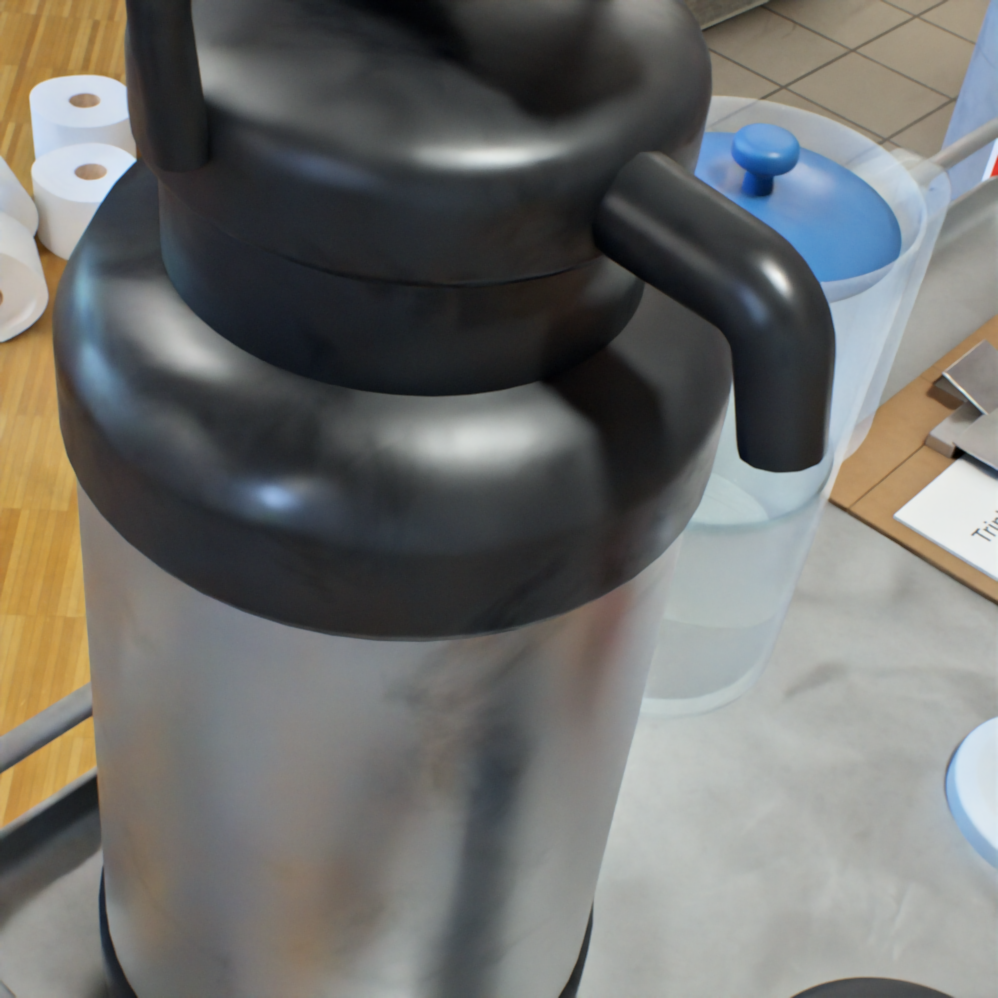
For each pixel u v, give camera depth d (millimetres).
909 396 845
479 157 326
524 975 507
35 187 2259
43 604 1848
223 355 369
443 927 464
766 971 603
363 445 356
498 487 361
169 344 371
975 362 842
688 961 603
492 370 365
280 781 420
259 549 366
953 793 664
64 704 560
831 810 658
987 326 895
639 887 623
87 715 564
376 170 324
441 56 340
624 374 380
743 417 339
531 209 332
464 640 386
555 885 484
